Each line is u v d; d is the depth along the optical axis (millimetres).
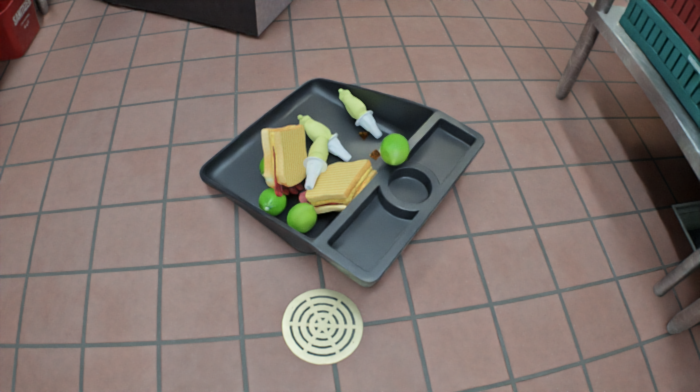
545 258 912
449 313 832
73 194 914
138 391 701
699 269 917
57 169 949
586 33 1011
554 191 1014
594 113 1185
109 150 990
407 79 1188
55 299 775
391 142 835
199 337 770
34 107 1058
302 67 1187
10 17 1062
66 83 1114
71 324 752
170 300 804
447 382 757
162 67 1162
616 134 1147
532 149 1083
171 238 877
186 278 832
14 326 730
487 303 848
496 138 1093
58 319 753
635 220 985
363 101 1074
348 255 792
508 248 920
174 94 1104
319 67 1191
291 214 870
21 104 1062
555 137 1114
